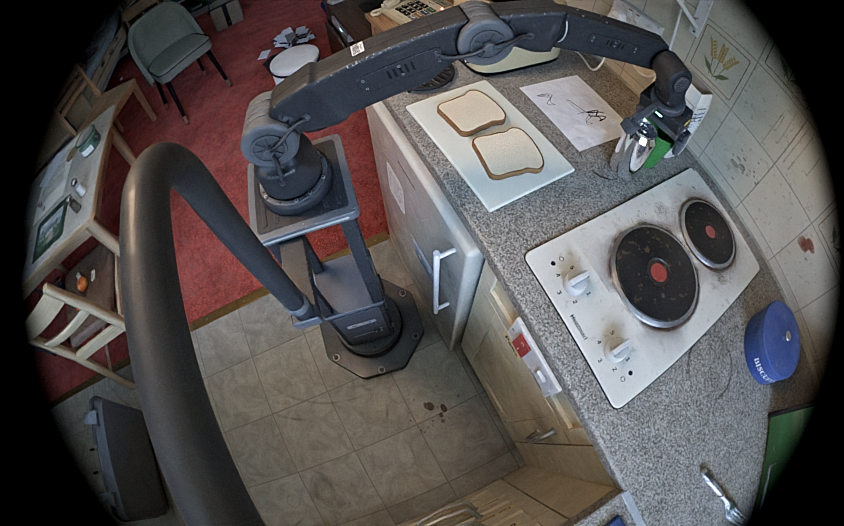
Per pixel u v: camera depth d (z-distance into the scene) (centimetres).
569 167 66.5
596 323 54.2
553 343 53.7
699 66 56.0
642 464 44.6
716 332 53.0
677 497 41.1
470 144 68.6
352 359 135.1
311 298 56.0
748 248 59.7
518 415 96.5
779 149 45.2
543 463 88.7
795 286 50.9
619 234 60.8
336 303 100.7
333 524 111.3
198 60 206.8
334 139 66.7
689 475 42.6
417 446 125.8
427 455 124.3
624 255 58.2
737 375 49.1
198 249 160.6
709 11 44.0
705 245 59.0
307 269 58.0
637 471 44.2
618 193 65.3
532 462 100.7
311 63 43.5
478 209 63.5
